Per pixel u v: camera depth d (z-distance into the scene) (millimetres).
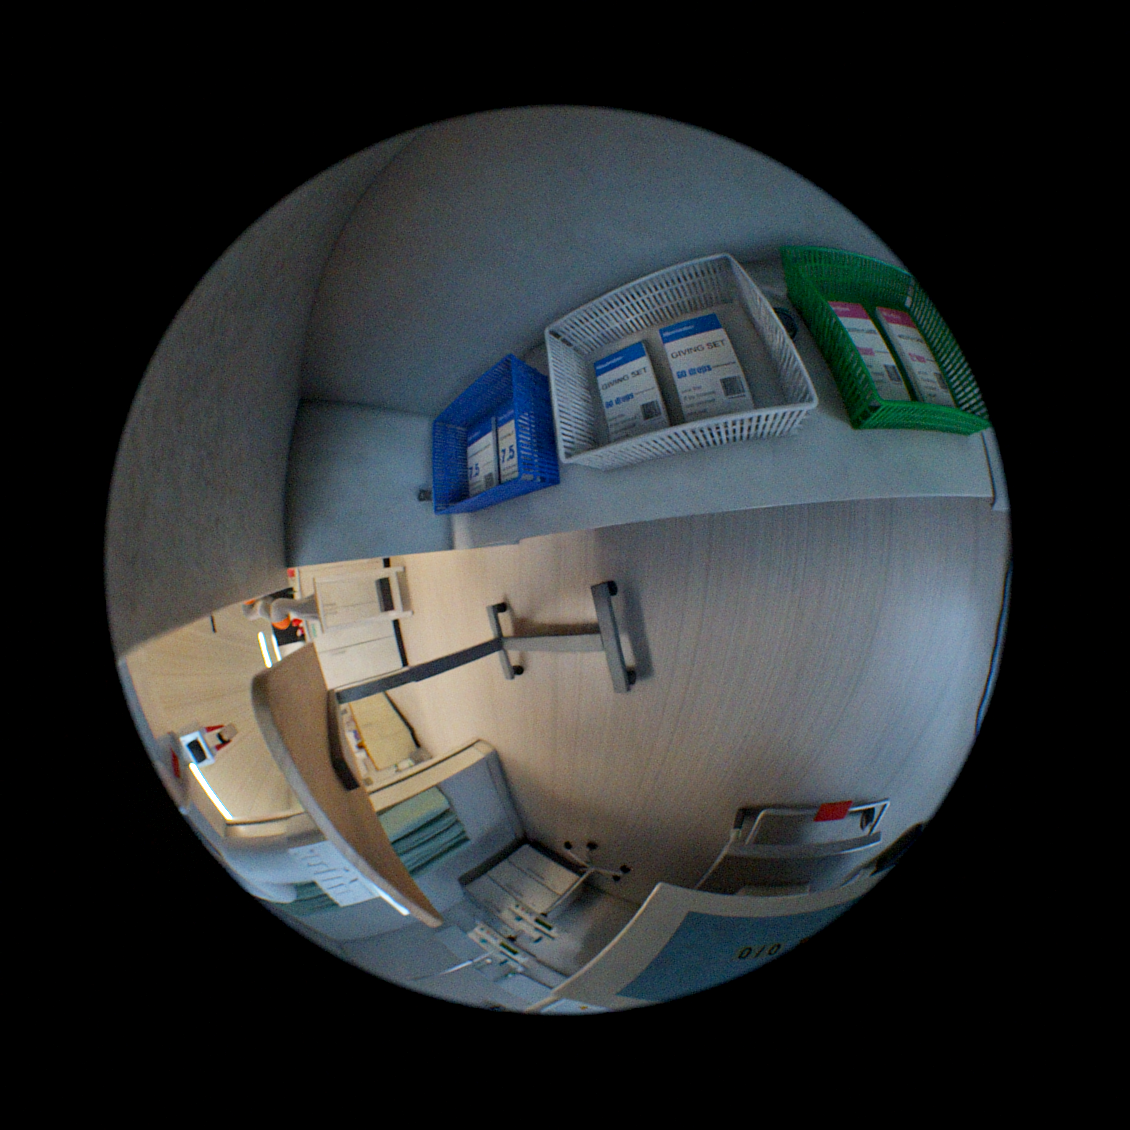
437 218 128
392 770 2625
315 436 484
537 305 393
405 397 639
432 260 217
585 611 921
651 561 750
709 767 635
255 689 97
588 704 952
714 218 111
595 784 970
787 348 166
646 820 794
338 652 1889
